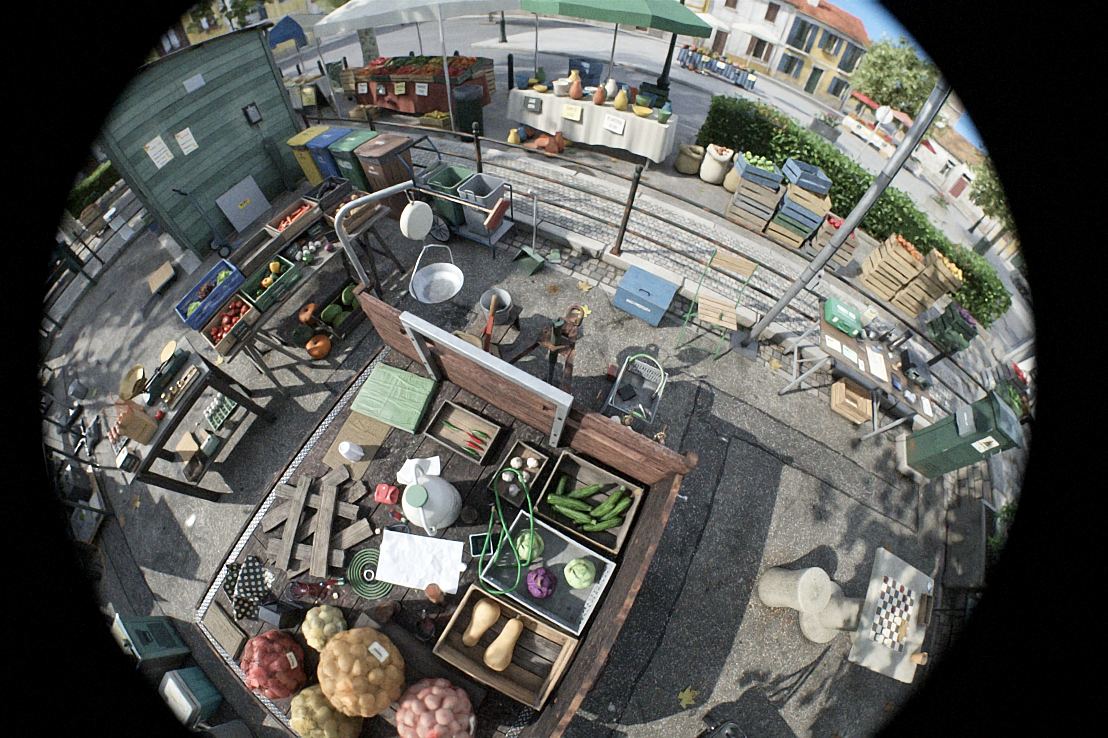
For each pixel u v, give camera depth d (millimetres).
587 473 1436
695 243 3382
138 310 2924
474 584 1085
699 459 2301
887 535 1906
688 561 1939
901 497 2063
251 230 3632
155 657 979
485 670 989
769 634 1644
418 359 1660
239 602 982
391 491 1322
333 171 3330
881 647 970
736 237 3509
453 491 1228
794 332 2821
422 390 1590
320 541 1184
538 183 3846
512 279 3132
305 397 2439
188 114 2199
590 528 1274
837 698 1293
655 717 1421
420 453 1464
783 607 1730
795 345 2613
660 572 1909
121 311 2924
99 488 1740
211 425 1931
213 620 941
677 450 2335
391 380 1611
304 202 2262
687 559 1946
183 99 2037
